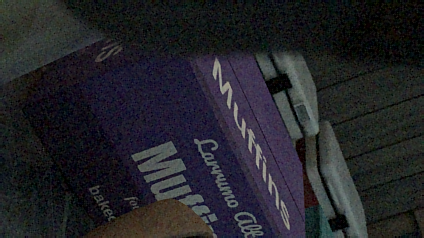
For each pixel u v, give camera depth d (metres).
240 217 0.331
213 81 0.317
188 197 0.327
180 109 0.303
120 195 0.330
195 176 0.321
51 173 0.317
